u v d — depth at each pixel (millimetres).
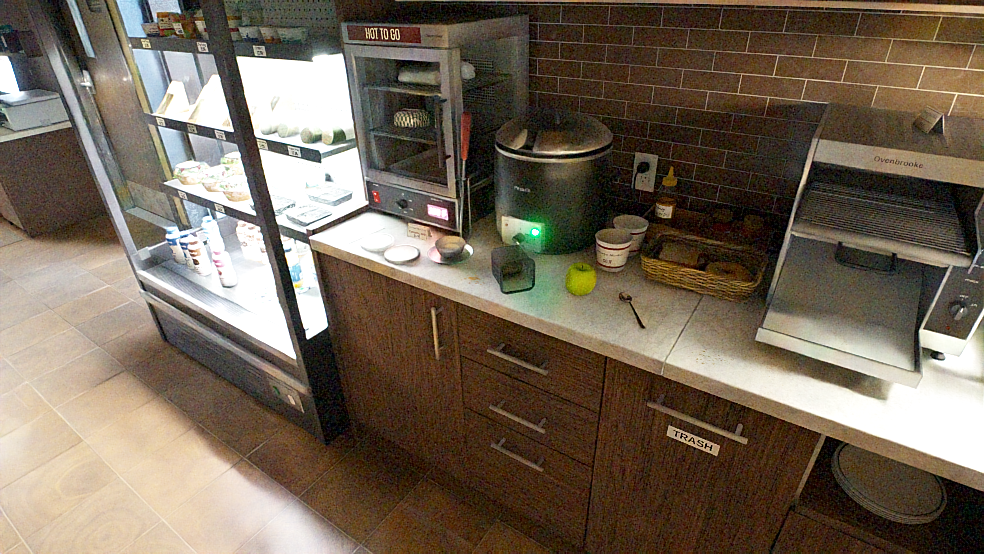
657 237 1367
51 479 1883
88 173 3945
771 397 937
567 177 1274
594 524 1435
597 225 1392
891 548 955
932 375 975
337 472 1903
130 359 2495
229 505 1786
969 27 1027
